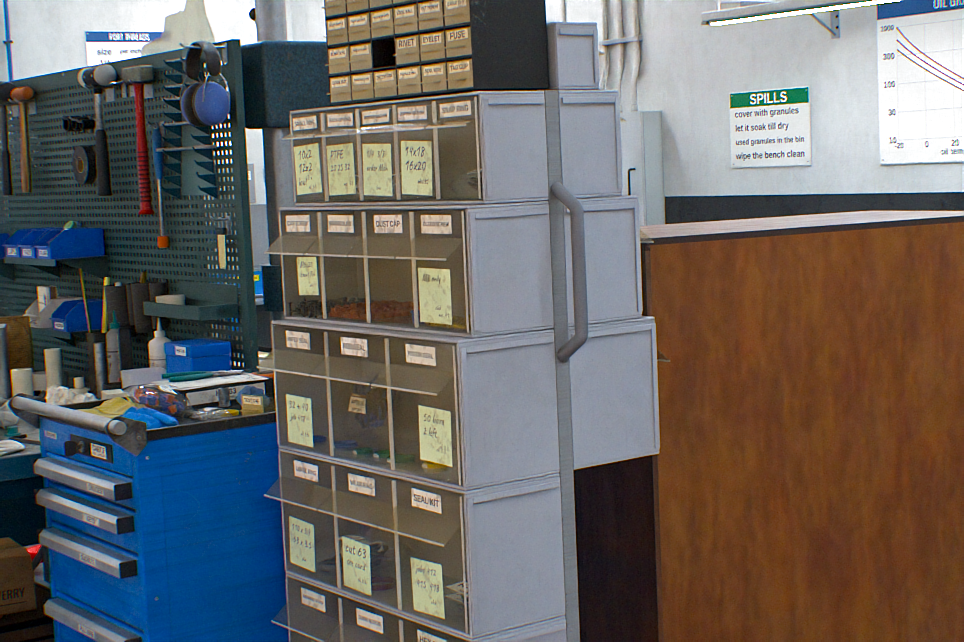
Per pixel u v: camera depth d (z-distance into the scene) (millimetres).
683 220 6652
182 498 2969
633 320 2744
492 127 2546
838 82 5929
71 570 3220
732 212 6423
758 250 3157
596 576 3272
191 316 3672
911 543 3405
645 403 2770
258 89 3695
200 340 3732
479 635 2580
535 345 2619
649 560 3099
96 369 4092
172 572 2964
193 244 3854
